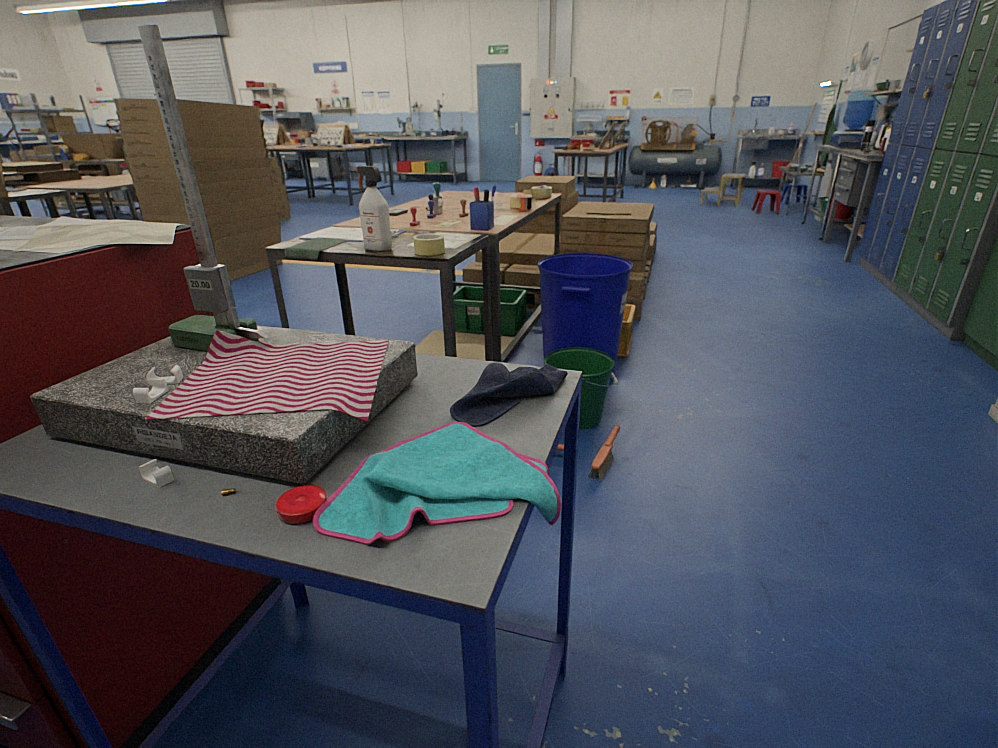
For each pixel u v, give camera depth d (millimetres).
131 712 1013
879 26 6023
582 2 9318
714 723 1106
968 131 2985
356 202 8366
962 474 1865
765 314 3403
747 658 1239
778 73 8954
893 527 1628
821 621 1327
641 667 1221
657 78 9473
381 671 1219
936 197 3262
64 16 12248
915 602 1376
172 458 656
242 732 1100
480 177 11088
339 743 1078
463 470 626
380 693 1172
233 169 4098
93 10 11596
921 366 2672
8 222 1093
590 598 1399
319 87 11259
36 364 790
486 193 1975
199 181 3863
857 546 1558
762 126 9328
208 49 11510
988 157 2761
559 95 9805
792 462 1940
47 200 5026
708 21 8929
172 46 11717
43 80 12424
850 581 1441
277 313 3522
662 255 4903
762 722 1107
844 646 1264
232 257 4212
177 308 1009
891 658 1235
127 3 10226
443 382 857
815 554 1531
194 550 548
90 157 7052
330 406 647
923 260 3332
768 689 1171
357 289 4008
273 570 523
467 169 11095
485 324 2134
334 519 559
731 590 1417
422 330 3207
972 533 1601
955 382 2508
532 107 10019
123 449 690
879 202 4163
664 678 1197
